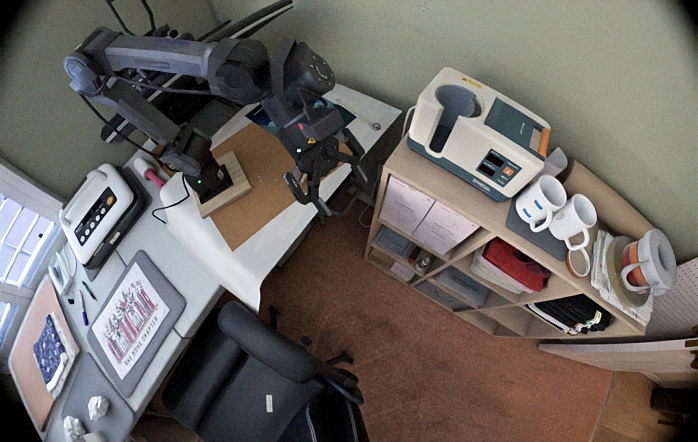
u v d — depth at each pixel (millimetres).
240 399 635
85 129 609
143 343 520
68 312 529
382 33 594
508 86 512
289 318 1254
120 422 405
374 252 1282
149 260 626
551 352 1098
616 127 382
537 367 1105
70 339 469
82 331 511
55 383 384
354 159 419
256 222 557
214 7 793
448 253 784
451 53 536
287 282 1335
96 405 380
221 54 251
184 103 806
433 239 730
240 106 803
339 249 1419
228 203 572
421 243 798
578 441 850
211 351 691
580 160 516
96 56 206
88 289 566
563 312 576
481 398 1059
